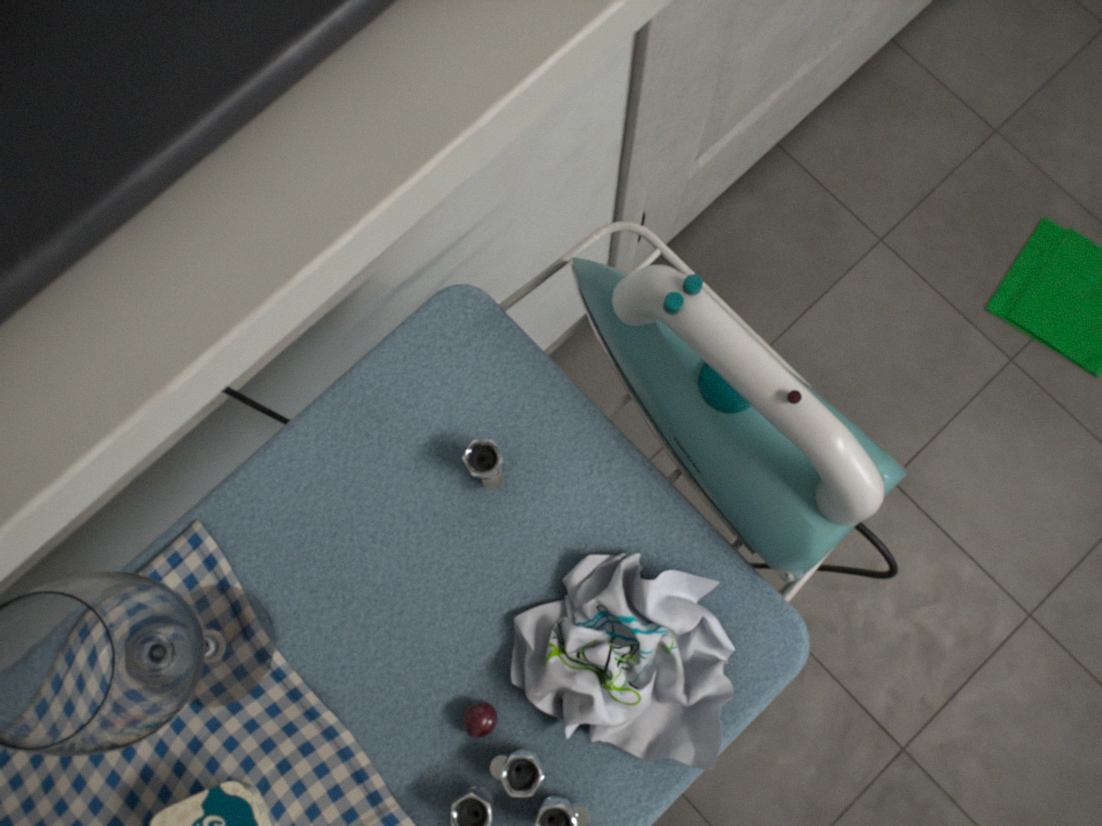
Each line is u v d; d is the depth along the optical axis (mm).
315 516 653
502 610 639
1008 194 1633
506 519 652
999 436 1547
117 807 614
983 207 1629
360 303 833
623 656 606
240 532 652
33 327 202
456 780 617
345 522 652
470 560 646
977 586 1498
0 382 200
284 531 652
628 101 941
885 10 1484
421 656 634
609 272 644
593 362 1580
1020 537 1513
